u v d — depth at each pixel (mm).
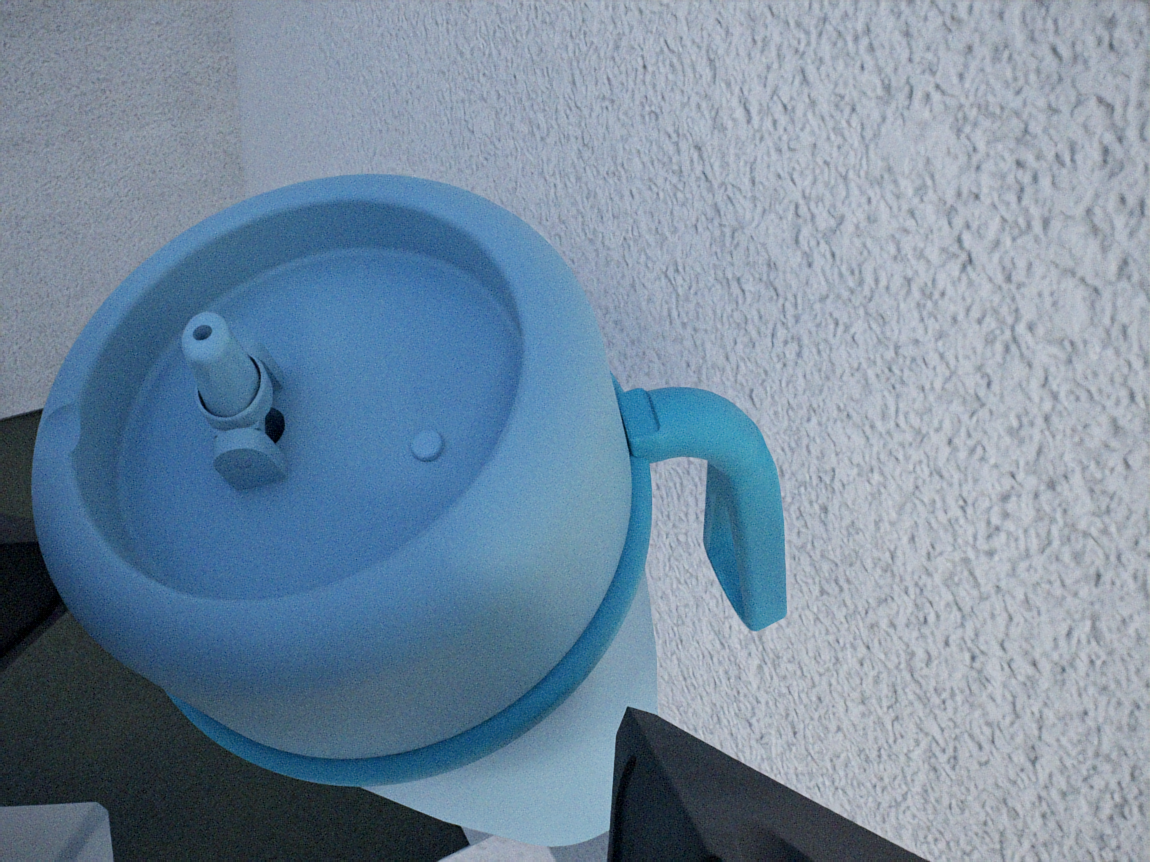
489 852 429
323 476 87
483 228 90
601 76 401
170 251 94
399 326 96
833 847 69
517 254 88
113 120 1182
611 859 89
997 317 249
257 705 72
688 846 65
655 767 84
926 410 283
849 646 349
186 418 93
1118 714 240
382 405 91
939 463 284
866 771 357
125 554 78
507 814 149
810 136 297
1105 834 251
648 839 77
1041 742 269
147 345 95
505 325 95
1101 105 202
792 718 398
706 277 372
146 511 87
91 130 1174
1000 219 239
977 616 284
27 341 1379
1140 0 183
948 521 286
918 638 312
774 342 344
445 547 71
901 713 330
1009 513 263
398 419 90
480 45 503
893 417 297
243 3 1083
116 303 91
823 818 79
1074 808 261
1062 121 213
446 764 91
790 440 351
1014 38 218
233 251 98
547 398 78
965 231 251
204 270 97
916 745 326
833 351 316
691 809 70
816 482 343
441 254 99
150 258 95
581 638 96
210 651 69
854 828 78
